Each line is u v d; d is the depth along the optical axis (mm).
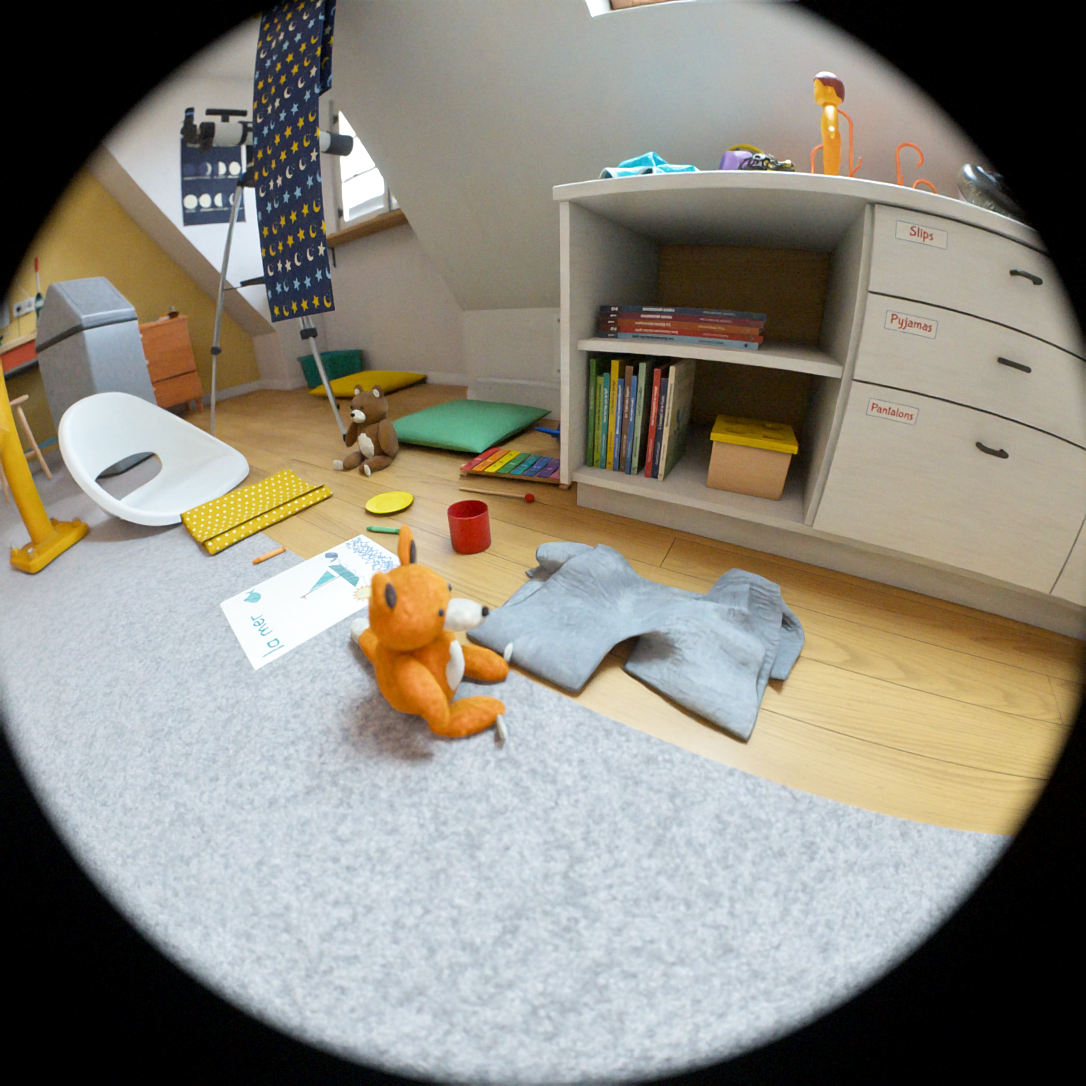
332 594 620
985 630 458
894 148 483
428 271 2005
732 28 431
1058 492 327
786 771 346
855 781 319
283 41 479
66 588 599
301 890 253
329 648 519
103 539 788
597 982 202
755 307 898
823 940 195
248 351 2629
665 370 697
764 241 756
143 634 514
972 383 369
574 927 243
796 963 184
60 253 1245
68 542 738
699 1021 161
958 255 314
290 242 733
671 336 661
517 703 446
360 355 2477
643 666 474
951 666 417
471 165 964
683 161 757
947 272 333
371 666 493
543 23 545
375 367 2549
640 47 543
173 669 460
